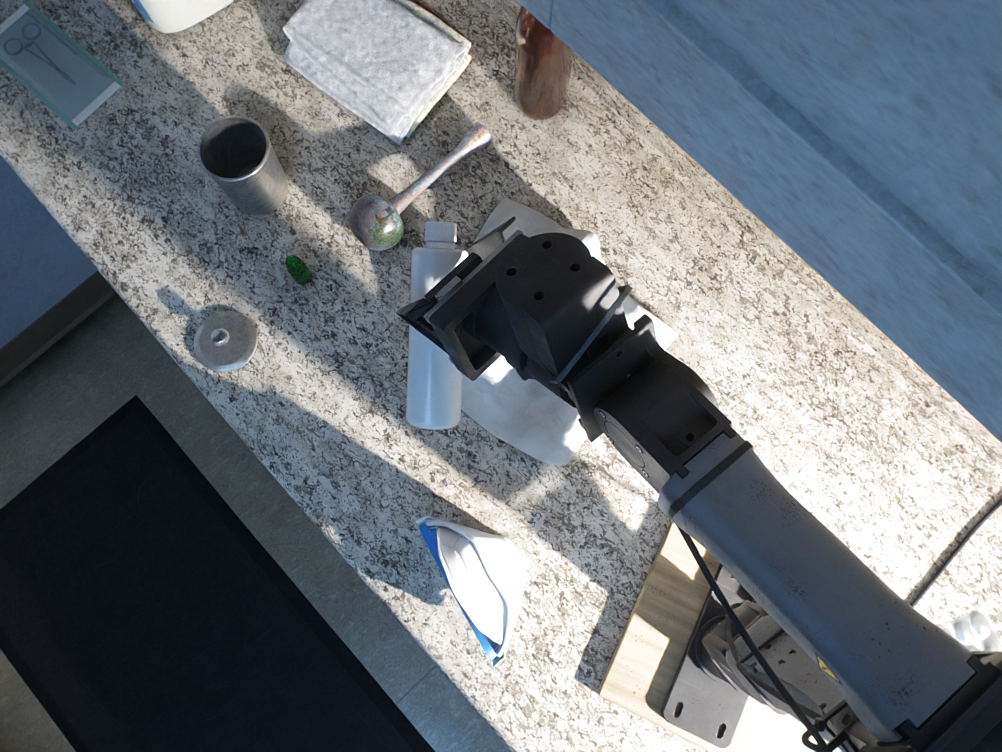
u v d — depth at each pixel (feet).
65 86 3.128
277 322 2.885
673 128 1.030
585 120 3.074
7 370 5.879
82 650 5.430
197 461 5.777
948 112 0.703
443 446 2.771
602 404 1.514
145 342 5.999
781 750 2.484
